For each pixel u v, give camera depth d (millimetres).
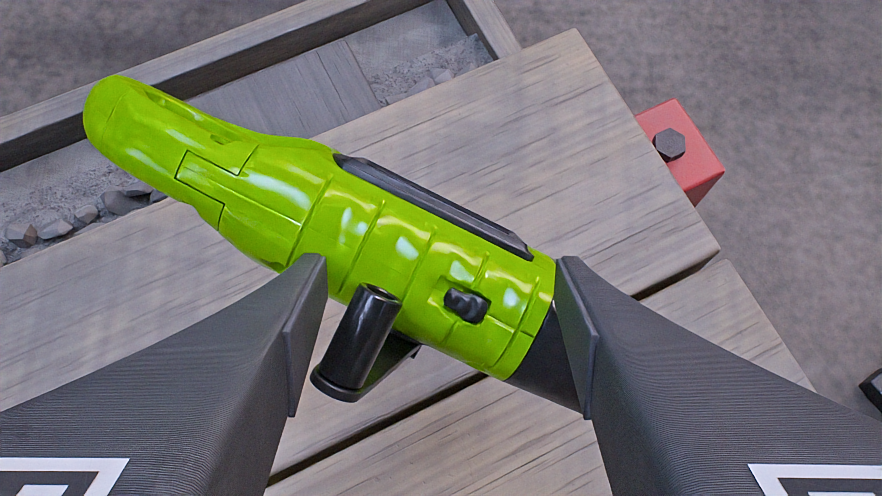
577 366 130
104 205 897
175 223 396
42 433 88
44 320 377
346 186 162
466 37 1061
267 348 112
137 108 164
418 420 364
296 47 1071
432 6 1116
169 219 397
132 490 78
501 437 363
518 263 166
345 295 164
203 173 157
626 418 100
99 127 171
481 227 170
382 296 138
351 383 133
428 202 169
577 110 425
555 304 156
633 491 96
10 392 364
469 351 165
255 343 112
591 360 121
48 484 79
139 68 1008
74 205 911
